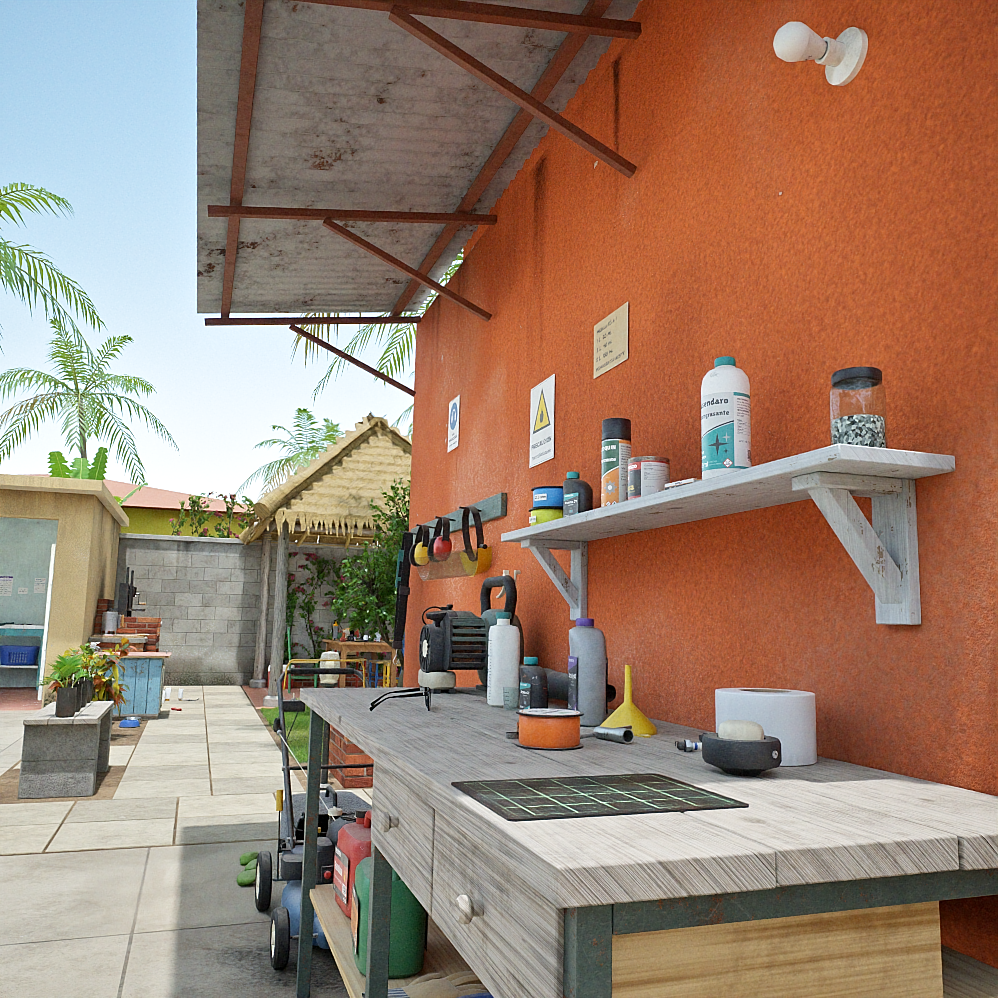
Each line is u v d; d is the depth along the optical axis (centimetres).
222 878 353.2
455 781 112.8
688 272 193.7
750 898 82.6
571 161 264.0
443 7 205.9
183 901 323.7
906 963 92.3
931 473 122.9
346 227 339.5
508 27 230.6
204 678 1330.9
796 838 86.1
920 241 129.9
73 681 541.0
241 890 338.2
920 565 125.8
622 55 234.2
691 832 87.7
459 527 344.5
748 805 100.5
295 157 283.3
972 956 113.4
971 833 89.9
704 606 178.7
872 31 142.7
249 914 311.2
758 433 165.0
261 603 1323.0
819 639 145.2
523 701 196.8
